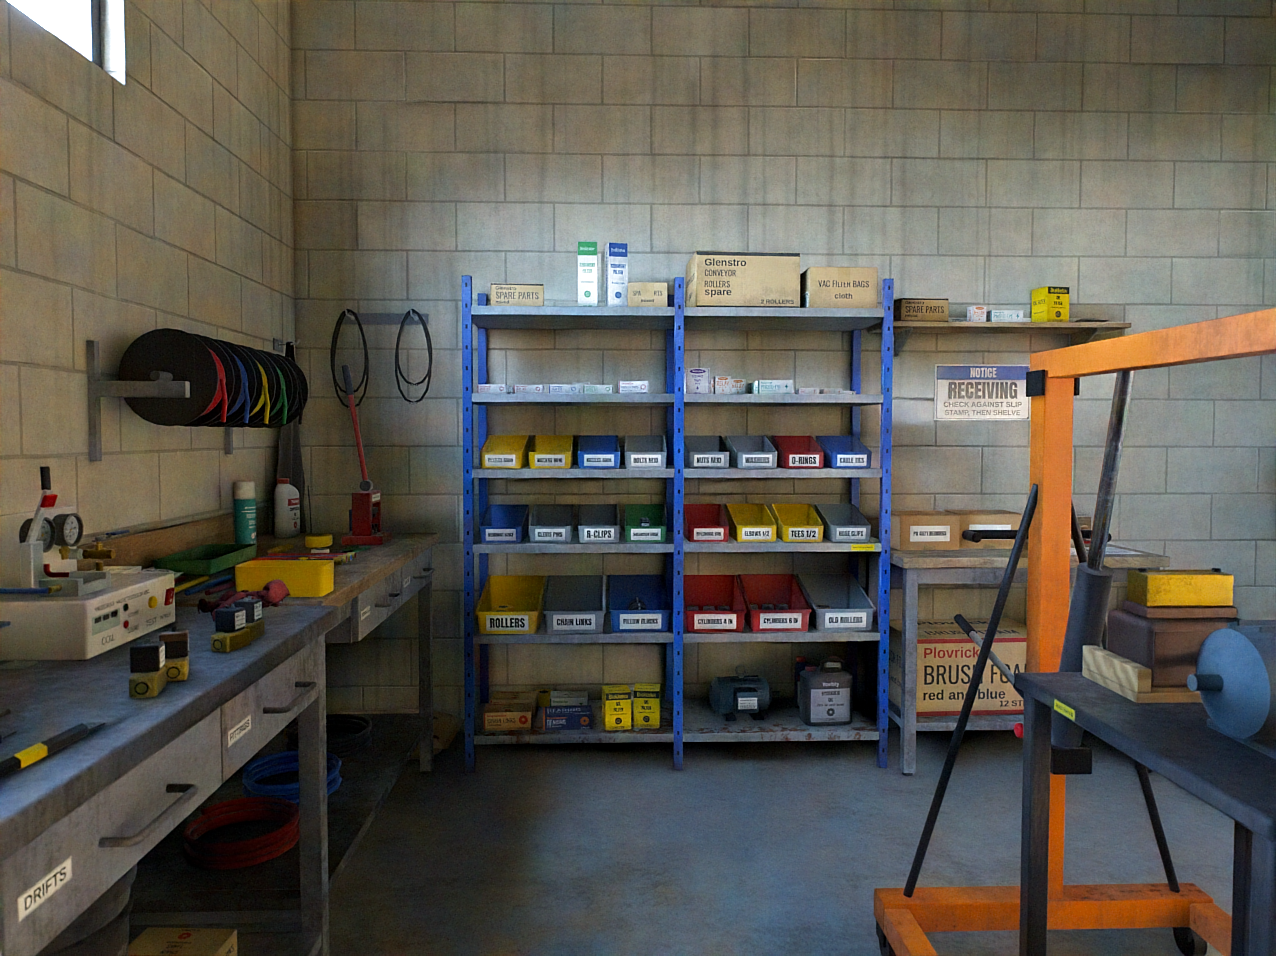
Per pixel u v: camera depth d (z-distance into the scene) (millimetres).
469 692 3348
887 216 3790
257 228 3319
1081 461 3865
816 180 3773
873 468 3423
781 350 3798
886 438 3365
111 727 1127
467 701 3349
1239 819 1144
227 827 2393
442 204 3721
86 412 2222
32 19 2012
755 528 3419
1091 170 3814
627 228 3753
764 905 2419
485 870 2612
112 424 2339
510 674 3813
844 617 3421
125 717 1166
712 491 3812
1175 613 1614
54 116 2093
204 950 1701
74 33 2348
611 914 2373
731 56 3739
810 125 3762
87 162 2226
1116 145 3813
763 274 3399
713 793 3174
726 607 3640
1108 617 1708
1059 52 3788
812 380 3808
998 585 3874
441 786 3234
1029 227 3814
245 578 2023
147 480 2518
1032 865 1739
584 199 3741
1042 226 3816
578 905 2418
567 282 3753
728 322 3519
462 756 3536
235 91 3122
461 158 3716
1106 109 3805
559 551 3340
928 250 3803
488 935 2273
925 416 3832
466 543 3324
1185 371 3865
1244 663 1294
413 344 3740
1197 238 3843
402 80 3694
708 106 3744
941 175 3791
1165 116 3816
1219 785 1200
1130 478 3876
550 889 2503
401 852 2723
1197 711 1521
